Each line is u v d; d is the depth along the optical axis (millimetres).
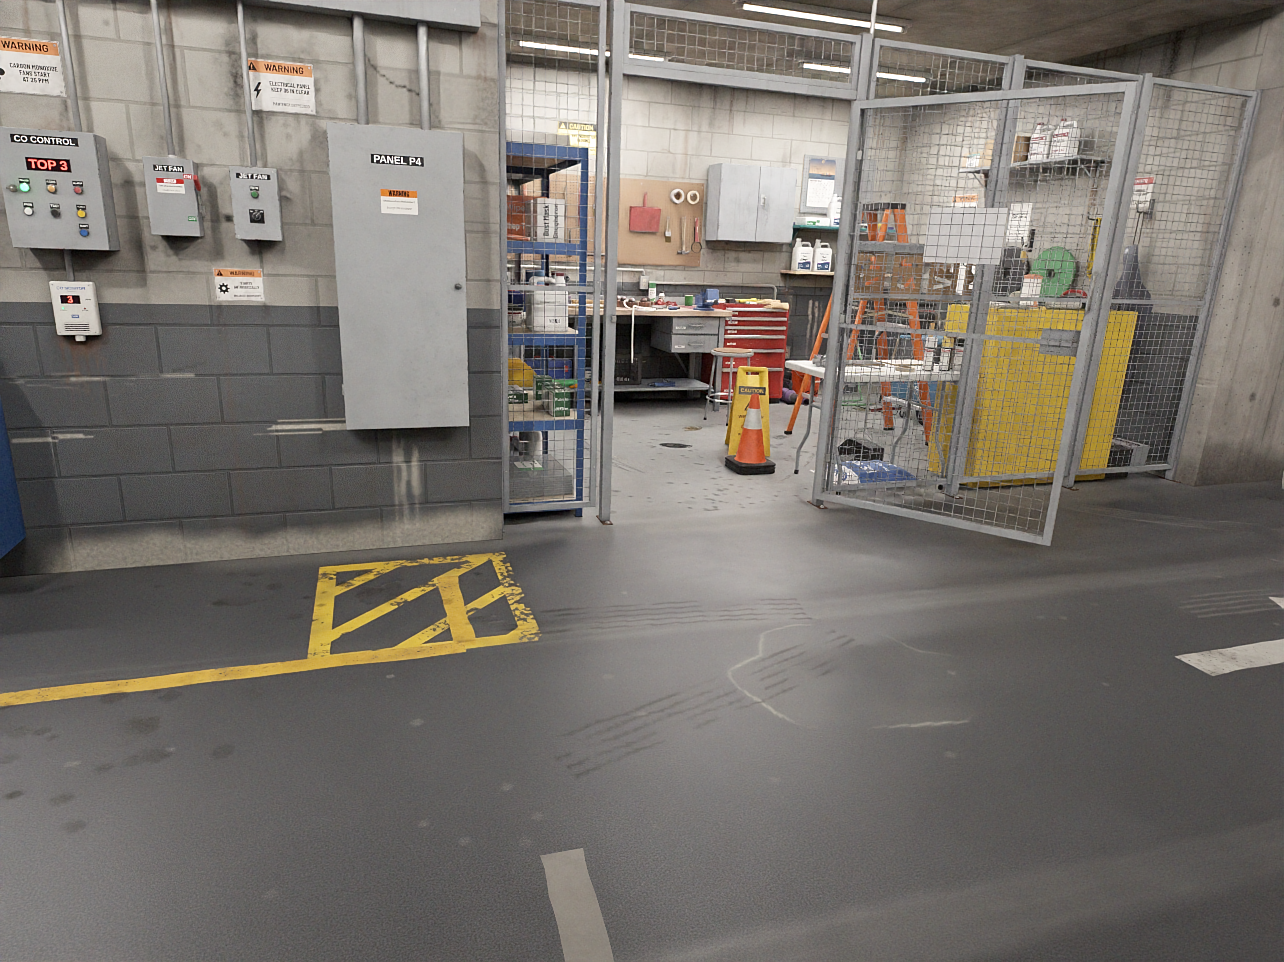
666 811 2032
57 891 1714
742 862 1870
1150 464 5379
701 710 2488
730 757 2261
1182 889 1840
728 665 2768
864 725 2441
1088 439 5222
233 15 2982
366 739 2279
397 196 3187
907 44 4013
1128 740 2416
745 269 7731
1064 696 2651
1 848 1827
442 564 3549
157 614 2980
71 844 1847
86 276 3057
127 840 1866
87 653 2686
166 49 2946
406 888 1758
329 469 3534
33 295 3020
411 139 3148
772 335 7540
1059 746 2372
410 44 3189
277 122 3118
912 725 2451
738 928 1686
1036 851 1942
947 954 1642
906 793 2136
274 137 3128
